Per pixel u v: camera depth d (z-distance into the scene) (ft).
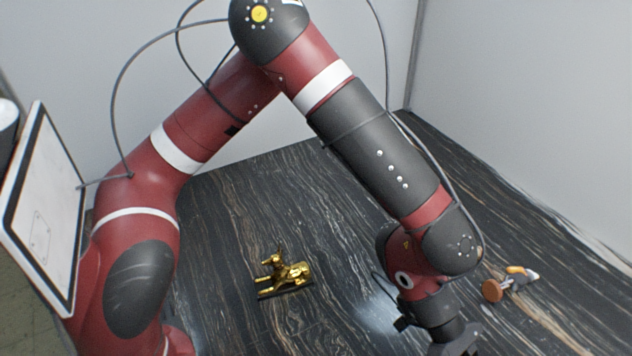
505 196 4.176
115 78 3.449
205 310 3.149
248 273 3.422
